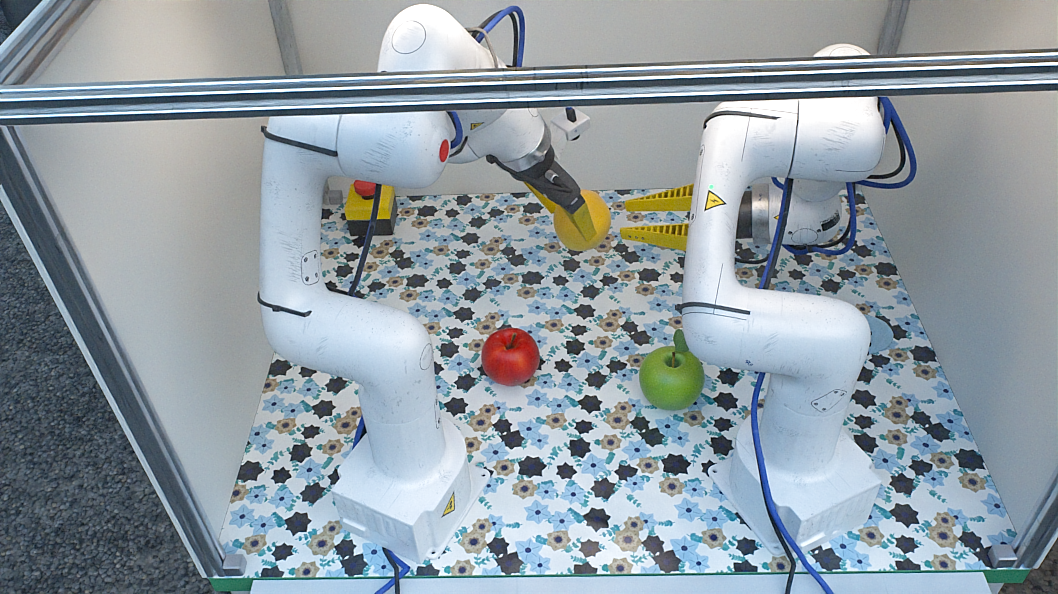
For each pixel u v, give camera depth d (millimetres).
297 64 1307
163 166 895
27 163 632
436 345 1227
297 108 585
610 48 1303
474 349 1218
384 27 1286
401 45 785
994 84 566
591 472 1060
